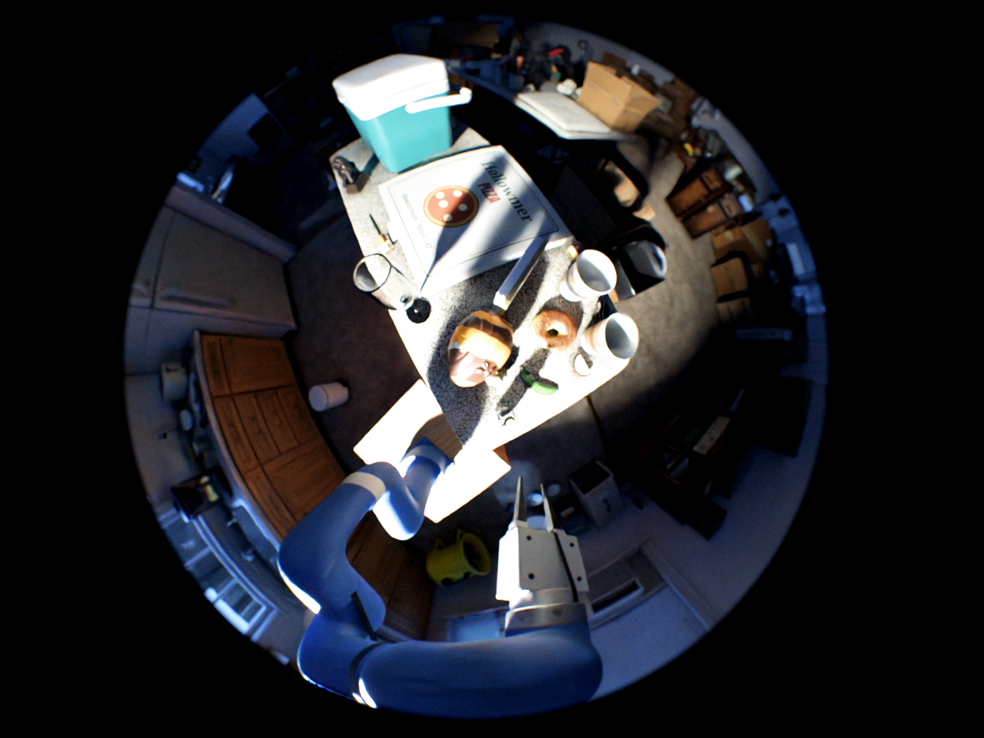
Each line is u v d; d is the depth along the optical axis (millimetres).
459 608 883
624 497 1252
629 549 781
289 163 1210
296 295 1307
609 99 350
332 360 1332
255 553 462
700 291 1311
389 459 556
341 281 1306
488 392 428
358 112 175
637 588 485
